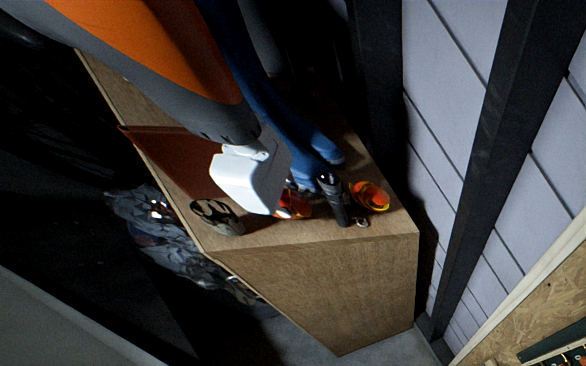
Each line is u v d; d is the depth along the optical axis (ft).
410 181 2.549
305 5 2.107
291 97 2.015
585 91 1.003
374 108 1.902
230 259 1.441
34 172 2.837
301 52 2.268
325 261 1.892
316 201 1.791
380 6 1.462
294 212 1.671
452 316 3.601
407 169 2.473
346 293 2.435
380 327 3.761
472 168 1.307
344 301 2.541
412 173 2.434
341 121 2.221
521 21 0.794
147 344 2.266
